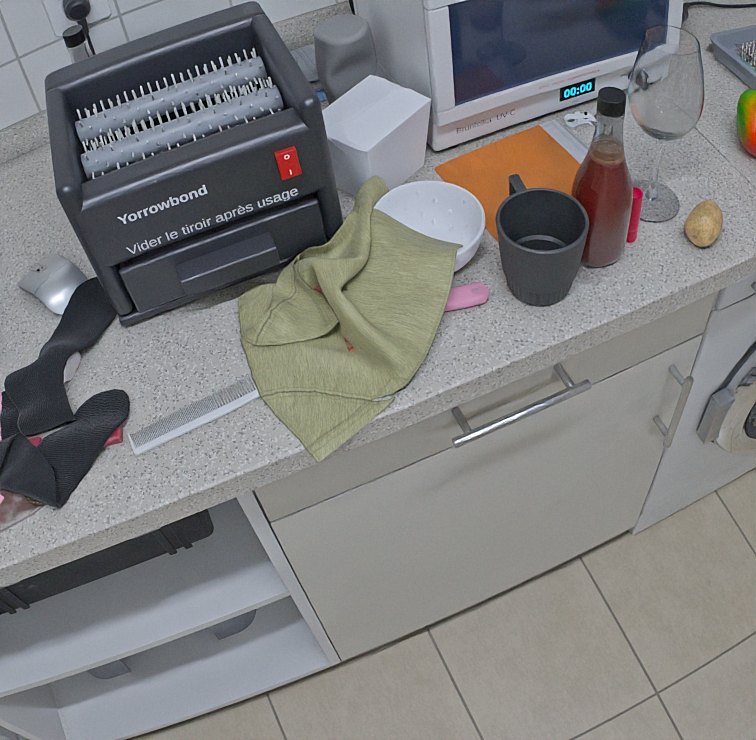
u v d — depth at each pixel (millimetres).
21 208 1049
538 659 1497
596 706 1423
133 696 1422
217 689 1419
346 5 1150
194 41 862
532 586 1586
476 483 1094
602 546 1614
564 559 1493
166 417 822
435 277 831
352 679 1520
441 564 1263
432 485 1048
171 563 1196
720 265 854
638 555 1590
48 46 1022
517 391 955
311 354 835
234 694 1410
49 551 754
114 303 860
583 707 1426
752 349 1193
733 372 1225
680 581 1543
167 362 865
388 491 1014
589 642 1501
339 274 805
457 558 1270
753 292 1027
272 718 1489
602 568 1586
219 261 840
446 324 850
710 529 1597
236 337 873
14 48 1000
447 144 987
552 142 988
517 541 1318
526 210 831
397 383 803
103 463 801
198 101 867
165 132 812
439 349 833
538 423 1036
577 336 828
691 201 913
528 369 837
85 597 1176
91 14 1006
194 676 1437
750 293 1026
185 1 1059
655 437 1233
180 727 1492
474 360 821
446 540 1198
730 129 982
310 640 1458
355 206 908
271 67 838
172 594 1167
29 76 1044
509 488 1148
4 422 838
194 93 856
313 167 818
